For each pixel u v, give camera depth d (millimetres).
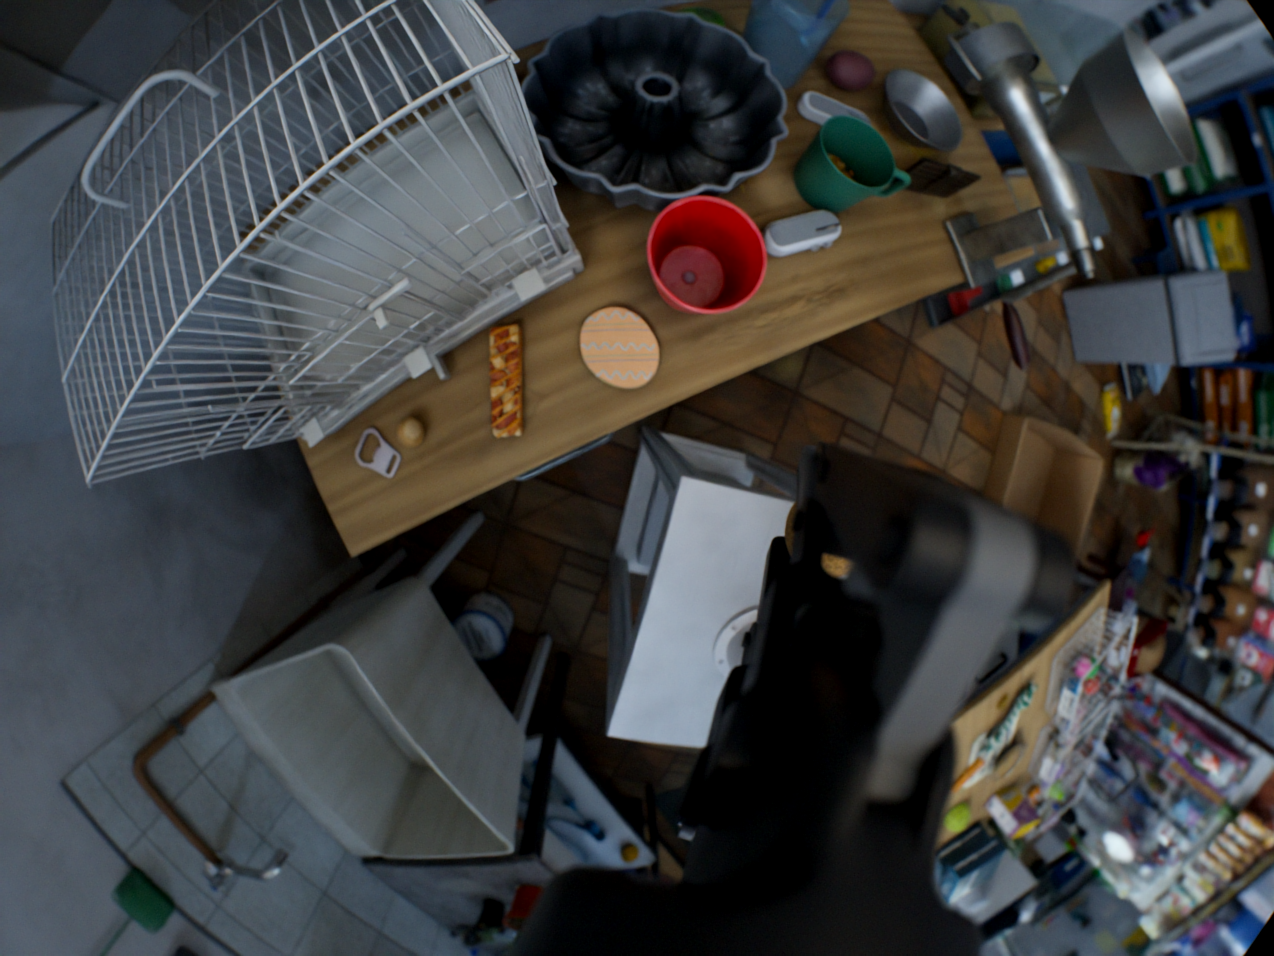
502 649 1301
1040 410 1296
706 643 568
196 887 295
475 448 468
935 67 347
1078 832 1238
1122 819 873
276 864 379
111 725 332
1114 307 896
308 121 327
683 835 102
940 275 420
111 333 355
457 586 1444
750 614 549
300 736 682
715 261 422
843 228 415
